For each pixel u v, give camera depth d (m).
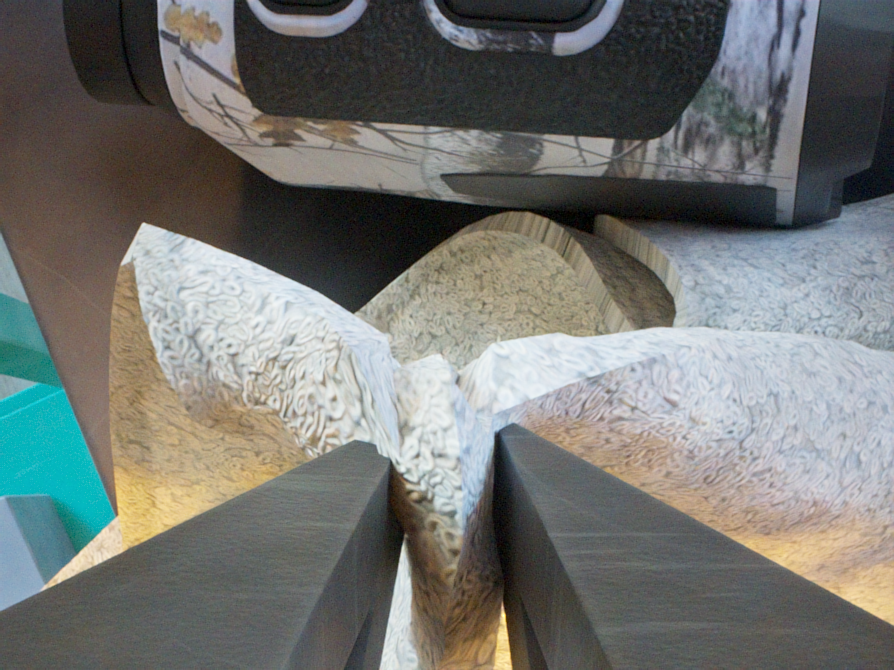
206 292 0.141
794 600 0.100
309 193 0.282
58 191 0.284
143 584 0.102
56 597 0.099
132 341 0.168
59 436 1.060
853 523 0.183
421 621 0.142
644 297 0.243
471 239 0.271
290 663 0.094
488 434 0.132
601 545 0.111
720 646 0.094
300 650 0.097
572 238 0.250
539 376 0.140
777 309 0.225
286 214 0.282
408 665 0.146
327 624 0.107
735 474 0.165
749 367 0.159
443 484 0.128
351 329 0.136
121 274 0.156
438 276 0.276
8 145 0.283
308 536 0.112
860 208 0.270
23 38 0.281
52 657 0.091
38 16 0.281
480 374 0.139
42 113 0.283
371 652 0.132
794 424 0.164
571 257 0.250
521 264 0.270
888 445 0.177
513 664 0.137
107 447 0.288
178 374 0.144
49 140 0.283
